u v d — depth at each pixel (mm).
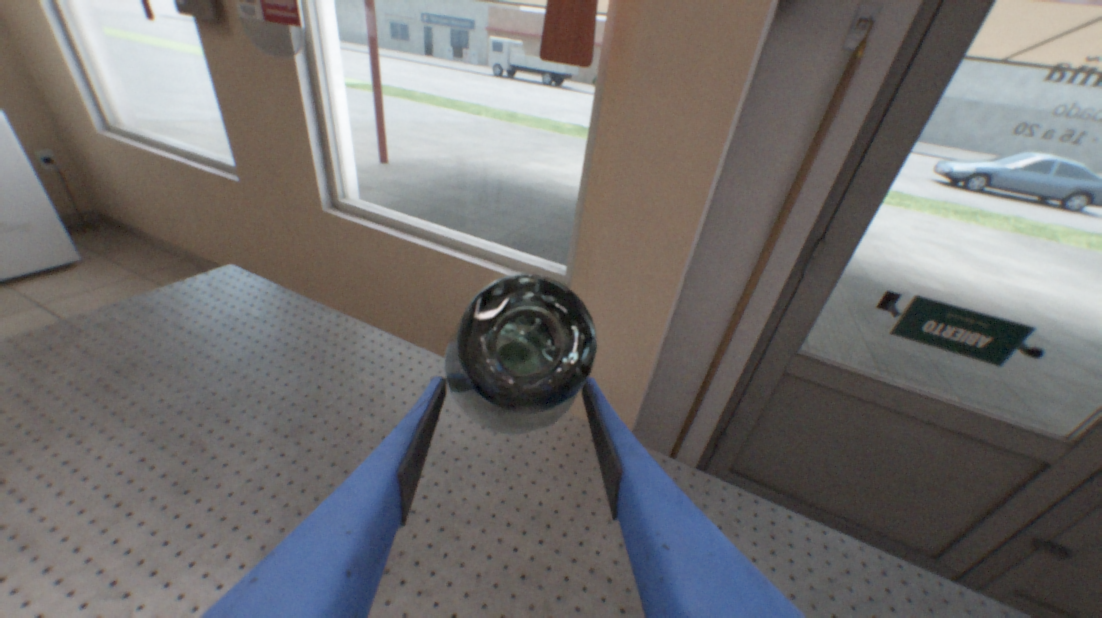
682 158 772
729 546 76
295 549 70
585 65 1009
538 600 501
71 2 2044
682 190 797
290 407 696
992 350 981
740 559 73
